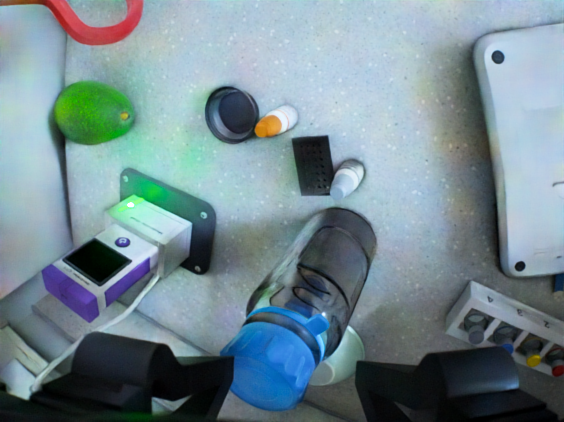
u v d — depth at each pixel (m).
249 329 0.210
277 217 0.360
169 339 0.500
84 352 0.076
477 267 0.298
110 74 0.373
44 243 0.496
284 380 0.187
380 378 0.112
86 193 0.467
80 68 0.388
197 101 0.344
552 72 0.197
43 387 0.061
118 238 0.359
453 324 0.302
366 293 0.354
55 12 0.224
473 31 0.230
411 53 0.256
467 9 0.226
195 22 0.312
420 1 0.237
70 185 0.476
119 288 0.321
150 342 0.081
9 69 0.341
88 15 0.355
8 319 0.455
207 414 0.111
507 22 0.217
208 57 0.322
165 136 0.375
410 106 0.272
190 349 0.494
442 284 0.318
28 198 0.441
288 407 0.196
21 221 0.440
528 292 0.286
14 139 0.387
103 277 0.311
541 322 0.272
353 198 0.322
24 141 0.404
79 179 0.462
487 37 0.211
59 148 0.467
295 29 0.283
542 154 0.220
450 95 0.256
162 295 0.482
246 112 0.325
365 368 0.129
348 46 0.273
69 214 0.531
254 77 0.313
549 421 0.051
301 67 0.294
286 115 0.291
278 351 0.193
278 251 0.375
